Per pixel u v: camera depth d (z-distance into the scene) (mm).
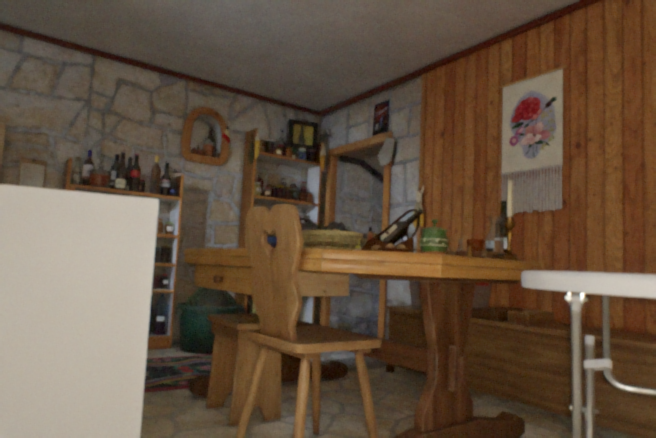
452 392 1775
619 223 2444
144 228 1361
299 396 1514
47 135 3468
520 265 1755
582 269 2576
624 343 2019
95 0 2951
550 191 2755
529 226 2855
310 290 2044
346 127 4538
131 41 3489
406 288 3689
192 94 4119
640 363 1985
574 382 1311
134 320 1336
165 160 3961
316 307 4677
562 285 1148
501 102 3097
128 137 3794
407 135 3835
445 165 3442
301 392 1516
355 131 4411
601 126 2562
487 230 3098
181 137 4033
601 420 2089
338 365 2950
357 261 1476
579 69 2690
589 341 1435
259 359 1741
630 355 2018
